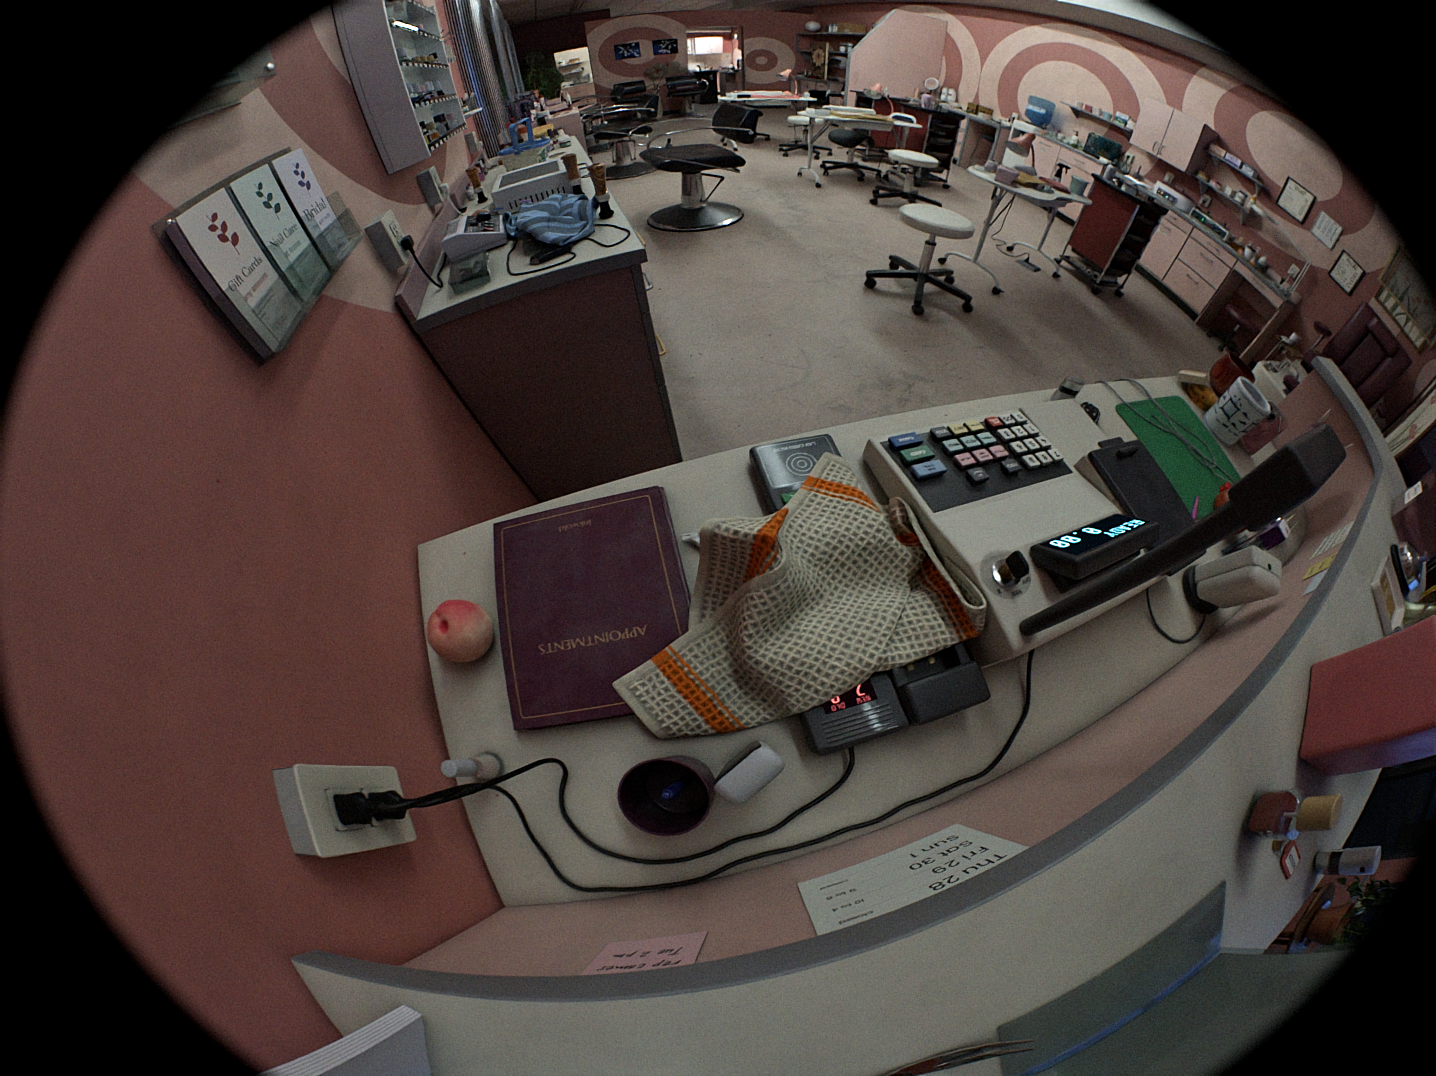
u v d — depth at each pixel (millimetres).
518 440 1015
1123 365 1757
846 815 406
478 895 338
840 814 406
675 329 1766
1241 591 379
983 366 1680
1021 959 115
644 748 438
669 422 1146
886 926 141
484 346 732
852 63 2408
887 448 518
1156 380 670
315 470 351
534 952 228
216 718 160
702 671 441
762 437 1515
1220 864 115
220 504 211
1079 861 134
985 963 117
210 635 180
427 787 371
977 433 528
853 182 2666
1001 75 1893
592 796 416
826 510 485
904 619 437
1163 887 118
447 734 438
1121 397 638
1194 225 1493
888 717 406
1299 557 447
